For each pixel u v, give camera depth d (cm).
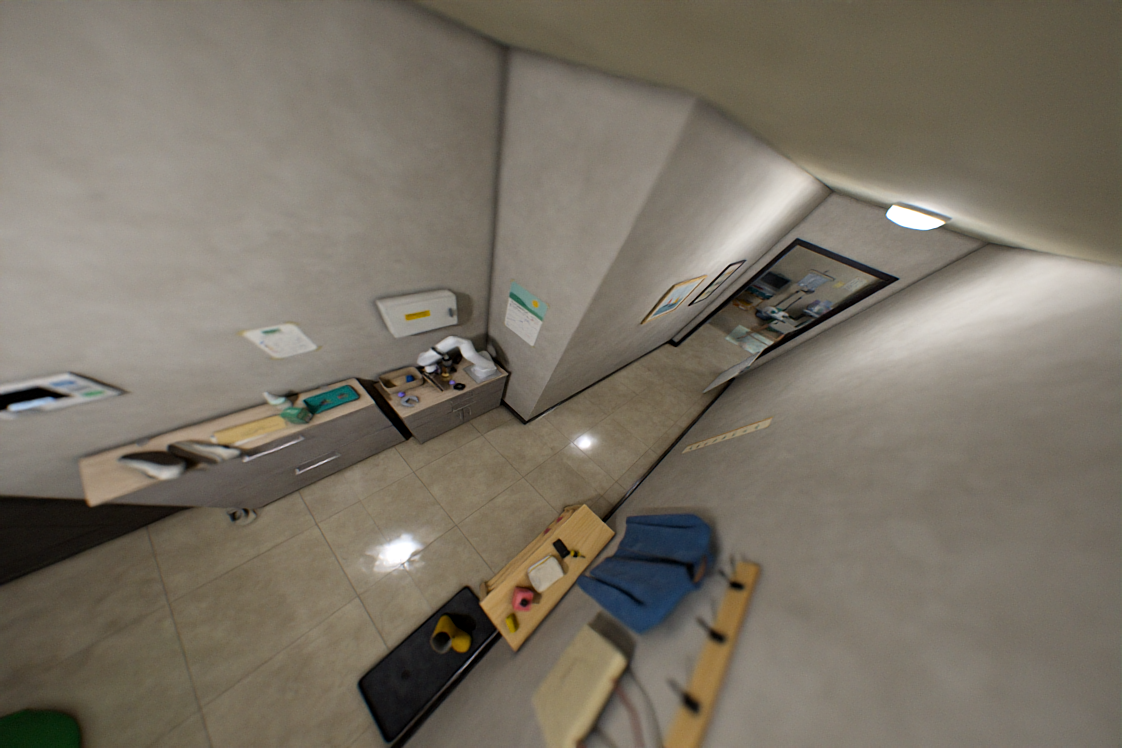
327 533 164.7
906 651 44.9
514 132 91.4
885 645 47.2
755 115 56.6
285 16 54.0
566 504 212.2
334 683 127.4
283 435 120.4
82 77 47.5
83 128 51.1
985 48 17.2
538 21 44.1
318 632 136.9
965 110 25.5
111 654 118.5
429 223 105.6
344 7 57.1
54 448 91.5
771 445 139.2
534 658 109.8
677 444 268.4
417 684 132.9
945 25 16.5
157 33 48.2
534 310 141.2
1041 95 19.8
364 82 67.0
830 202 236.0
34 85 45.8
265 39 54.7
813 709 46.0
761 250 256.7
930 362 113.0
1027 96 20.4
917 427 86.3
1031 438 61.5
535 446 241.3
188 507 155.7
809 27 21.3
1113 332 71.4
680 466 203.2
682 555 95.7
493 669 122.5
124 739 106.3
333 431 142.7
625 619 88.2
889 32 18.8
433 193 97.5
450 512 188.7
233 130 61.3
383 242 101.0
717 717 53.6
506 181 105.6
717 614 71.8
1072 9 13.0
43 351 71.6
